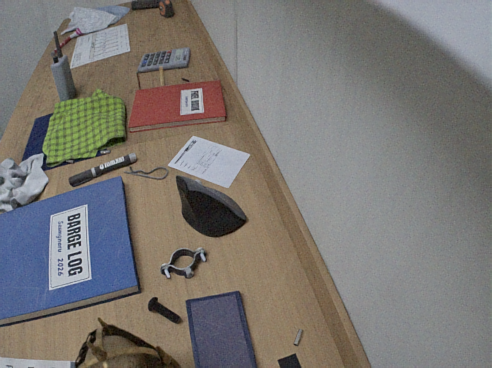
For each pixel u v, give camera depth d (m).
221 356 0.367
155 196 0.549
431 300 0.216
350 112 0.290
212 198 0.474
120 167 0.595
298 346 0.388
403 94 0.212
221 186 0.566
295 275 0.456
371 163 0.273
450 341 0.194
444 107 0.175
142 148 0.631
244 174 0.585
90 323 0.395
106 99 0.702
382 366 0.298
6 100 1.451
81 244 0.453
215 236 0.496
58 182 0.569
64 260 0.433
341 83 0.293
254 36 0.510
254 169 0.594
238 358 0.366
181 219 0.518
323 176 0.375
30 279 0.406
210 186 0.565
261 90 0.536
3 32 1.202
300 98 0.392
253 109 0.606
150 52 0.934
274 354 0.381
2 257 0.426
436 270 0.208
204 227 0.490
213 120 0.683
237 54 0.638
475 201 0.163
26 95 0.809
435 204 0.201
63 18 1.309
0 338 0.358
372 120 0.258
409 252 0.239
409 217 0.233
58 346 0.367
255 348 0.386
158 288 0.438
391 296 0.272
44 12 1.243
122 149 0.629
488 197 0.152
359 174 0.297
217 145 0.635
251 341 0.393
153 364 0.257
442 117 0.179
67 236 0.461
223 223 0.490
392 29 0.203
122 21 1.170
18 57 1.331
